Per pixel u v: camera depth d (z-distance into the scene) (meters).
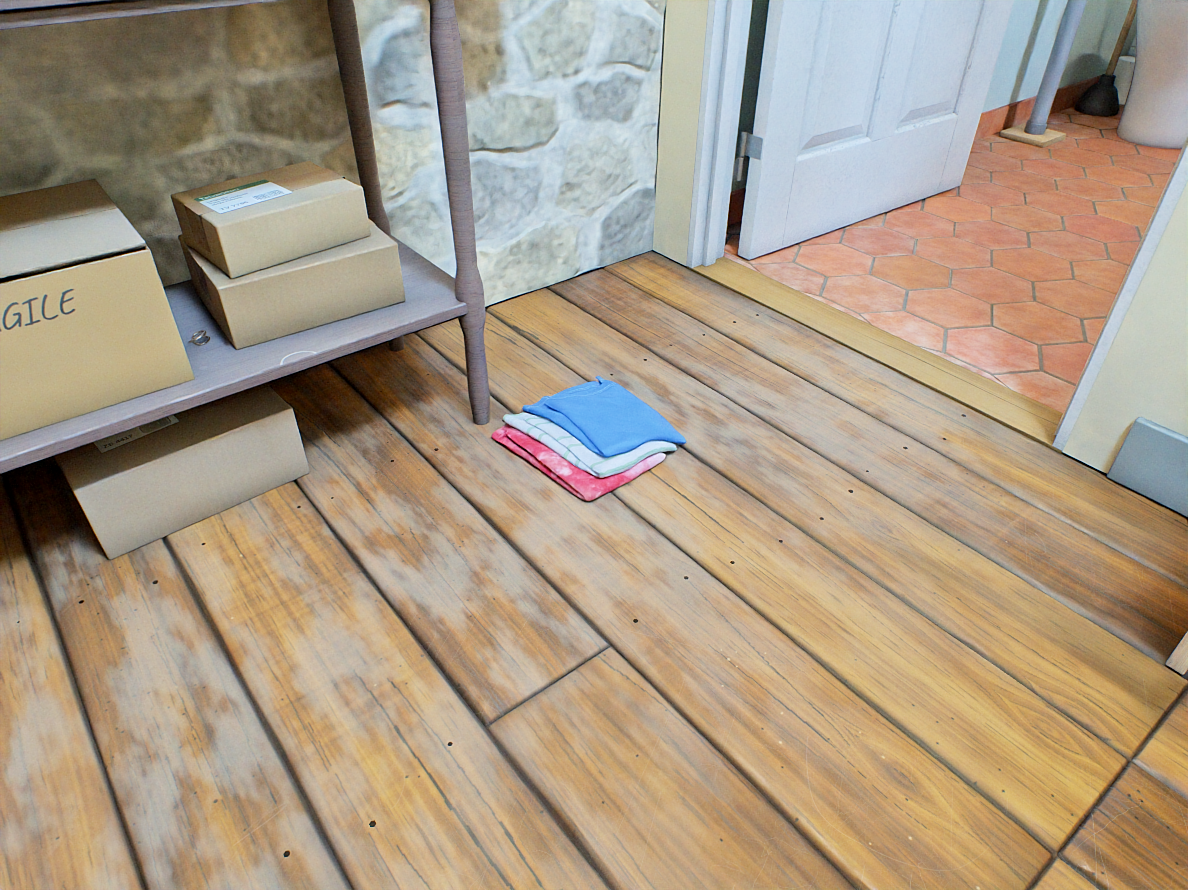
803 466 1.212
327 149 1.265
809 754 0.836
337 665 0.919
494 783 0.808
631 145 1.651
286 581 1.021
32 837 0.762
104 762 0.827
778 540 1.086
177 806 0.787
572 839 0.769
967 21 1.824
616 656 0.933
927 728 0.860
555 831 0.770
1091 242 1.878
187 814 0.780
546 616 0.979
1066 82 2.701
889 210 2.029
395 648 0.939
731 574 1.035
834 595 1.009
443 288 1.184
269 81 1.163
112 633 0.954
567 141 1.544
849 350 1.482
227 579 1.023
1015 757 0.834
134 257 0.876
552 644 0.945
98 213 0.939
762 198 1.698
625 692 0.894
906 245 1.857
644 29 1.526
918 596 1.007
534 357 1.455
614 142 1.617
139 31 1.039
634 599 1.002
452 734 0.851
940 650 0.942
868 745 0.844
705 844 0.760
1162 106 2.374
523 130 1.464
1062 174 2.248
